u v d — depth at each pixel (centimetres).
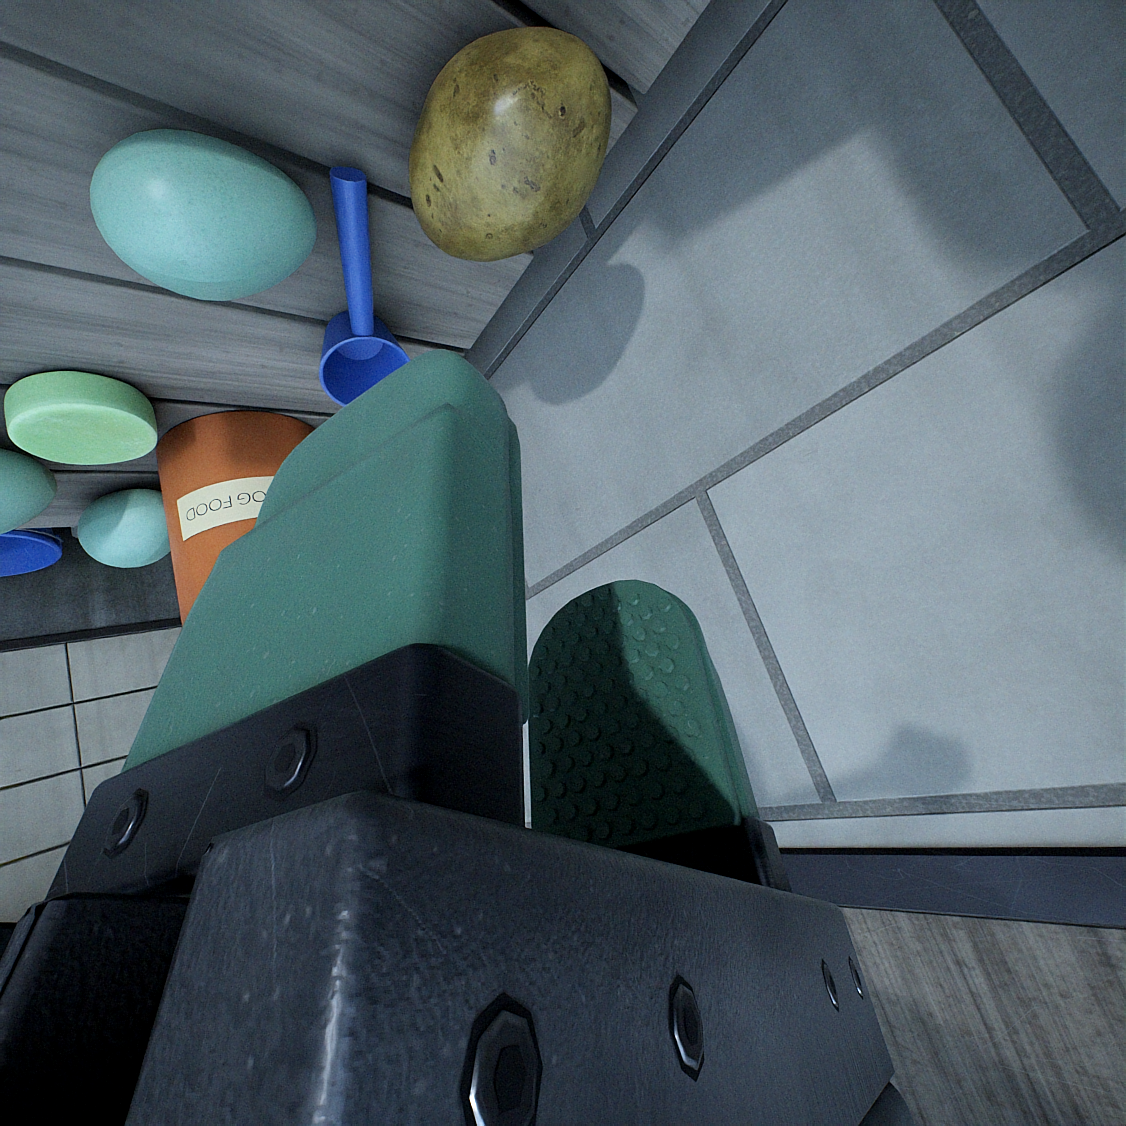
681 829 8.4
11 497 32.3
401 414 6.2
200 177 19.8
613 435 38.8
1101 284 20.2
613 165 36.4
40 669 125.2
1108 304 20.1
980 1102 25.7
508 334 46.6
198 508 35.6
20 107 19.5
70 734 124.1
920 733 26.1
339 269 30.1
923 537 25.2
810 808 30.6
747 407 31.0
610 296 37.8
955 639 24.7
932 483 24.7
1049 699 22.4
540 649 11.8
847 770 28.8
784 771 31.5
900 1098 6.9
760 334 30.0
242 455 37.0
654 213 34.4
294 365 35.8
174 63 19.8
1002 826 24.0
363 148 24.6
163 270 20.9
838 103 26.1
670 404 34.9
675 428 34.8
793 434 29.2
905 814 26.9
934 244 23.8
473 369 6.3
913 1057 27.8
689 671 9.7
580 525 42.2
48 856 115.0
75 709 126.4
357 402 7.2
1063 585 21.8
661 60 25.2
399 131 24.4
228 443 37.0
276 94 21.6
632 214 35.7
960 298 23.3
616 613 11.2
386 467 5.3
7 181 21.4
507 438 6.1
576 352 40.7
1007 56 21.5
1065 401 21.2
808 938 6.2
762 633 31.7
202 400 36.1
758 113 28.9
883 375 25.8
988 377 22.9
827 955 6.7
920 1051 27.5
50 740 121.8
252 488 36.4
